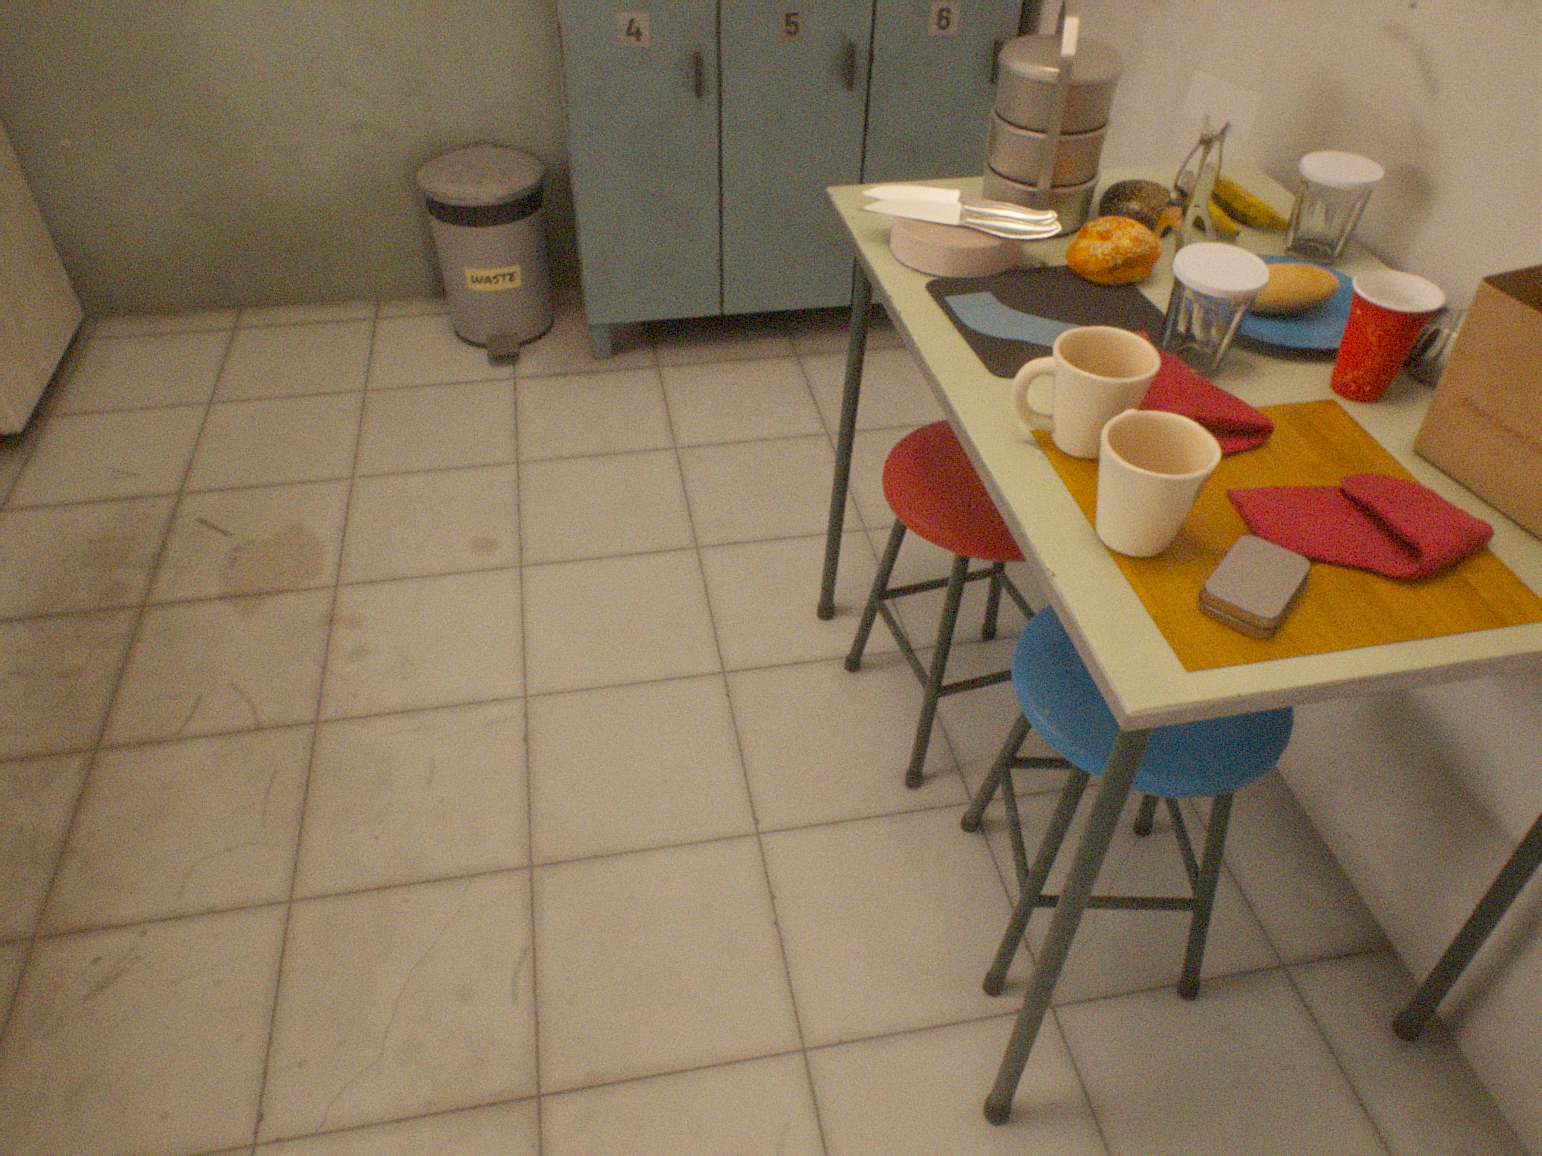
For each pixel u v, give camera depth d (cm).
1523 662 85.5
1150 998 143.6
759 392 247.7
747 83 219.7
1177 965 147.1
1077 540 94.0
